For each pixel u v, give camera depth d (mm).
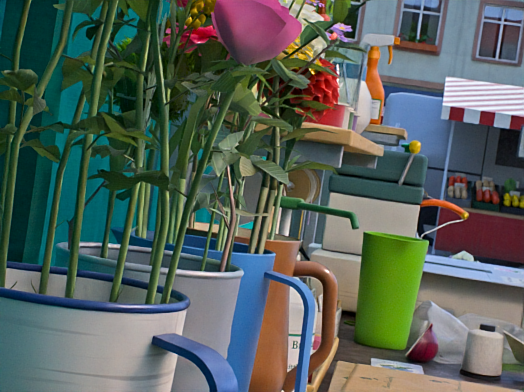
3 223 646
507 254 19136
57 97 1553
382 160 2787
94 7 786
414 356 2175
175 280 848
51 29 1498
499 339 2111
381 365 2087
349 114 1628
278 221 1801
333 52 1107
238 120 1343
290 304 1415
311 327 1090
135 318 651
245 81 728
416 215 2785
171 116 1074
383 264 2277
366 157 2577
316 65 904
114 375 650
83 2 881
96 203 2153
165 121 661
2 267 648
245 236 1389
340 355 2142
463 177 19963
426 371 2107
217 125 713
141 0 834
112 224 2262
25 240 1509
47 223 1958
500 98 19148
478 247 19184
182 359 858
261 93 1060
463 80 20135
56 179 757
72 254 642
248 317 1082
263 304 1103
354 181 2795
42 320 635
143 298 751
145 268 842
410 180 2782
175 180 953
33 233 1536
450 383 1907
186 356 653
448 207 2845
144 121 871
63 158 758
